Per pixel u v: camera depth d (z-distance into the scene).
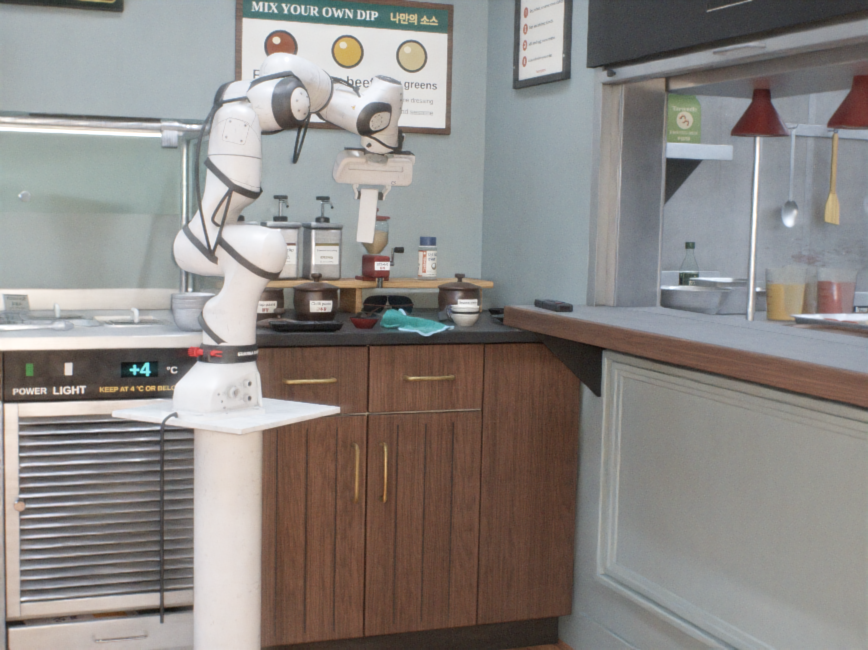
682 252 4.206
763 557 2.570
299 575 3.052
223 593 2.574
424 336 3.094
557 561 3.307
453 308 3.275
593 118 3.118
